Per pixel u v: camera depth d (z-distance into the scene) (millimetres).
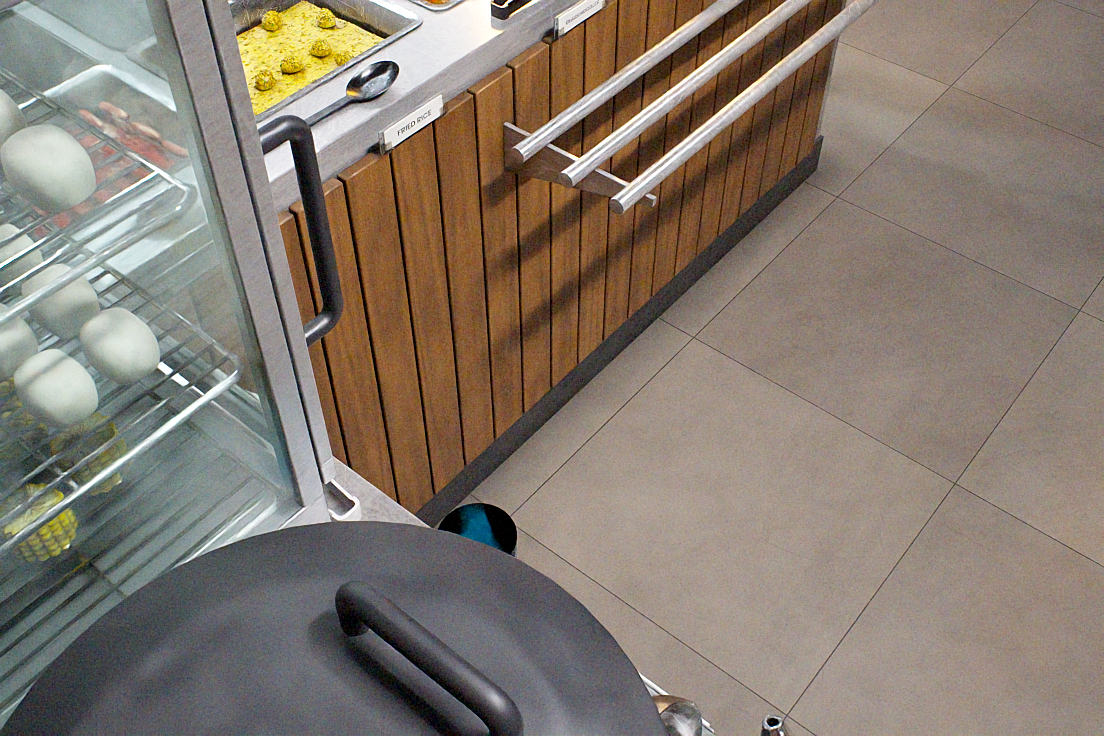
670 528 2099
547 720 541
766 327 2445
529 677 556
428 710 542
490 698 506
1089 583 2018
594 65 1758
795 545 2074
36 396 673
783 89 2382
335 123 1431
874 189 2758
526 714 542
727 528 2099
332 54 1603
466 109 1556
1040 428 2257
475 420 2007
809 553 2062
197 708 543
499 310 1889
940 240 2633
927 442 2234
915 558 2054
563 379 2236
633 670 583
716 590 2011
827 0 2344
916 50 3168
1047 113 2969
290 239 1401
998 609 1984
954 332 2435
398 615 534
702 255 2493
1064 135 2905
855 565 2045
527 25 1608
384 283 1599
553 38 1648
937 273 2558
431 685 551
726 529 2097
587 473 2184
